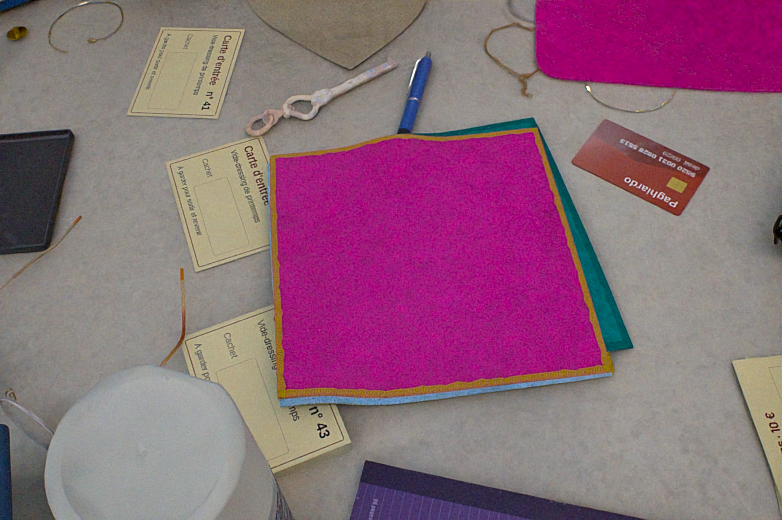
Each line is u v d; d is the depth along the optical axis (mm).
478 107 608
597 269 514
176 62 648
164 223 554
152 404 255
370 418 467
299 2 667
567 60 631
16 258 542
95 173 583
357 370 470
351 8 667
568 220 536
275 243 527
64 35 675
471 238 526
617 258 525
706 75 617
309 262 518
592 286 506
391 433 462
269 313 498
